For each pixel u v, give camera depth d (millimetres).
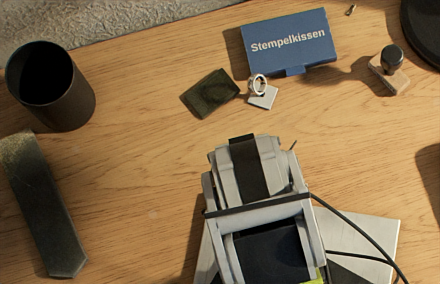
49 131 1031
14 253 1008
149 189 1020
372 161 1026
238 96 1038
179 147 1028
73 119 998
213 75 1036
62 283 1003
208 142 1029
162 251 1009
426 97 1039
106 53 1047
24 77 986
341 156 1027
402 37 1050
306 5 1057
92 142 1029
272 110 1036
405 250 1009
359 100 1038
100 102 1037
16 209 1017
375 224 1002
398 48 977
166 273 1005
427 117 1035
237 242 611
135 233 1012
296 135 1031
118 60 1045
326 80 1042
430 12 1034
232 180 643
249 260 617
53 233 1003
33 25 1005
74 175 1023
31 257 1008
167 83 1041
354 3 1057
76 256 999
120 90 1039
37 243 1001
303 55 1031
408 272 1005
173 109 1036
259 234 612
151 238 1011
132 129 1032
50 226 1004
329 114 1035
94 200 1018
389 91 1040
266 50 1032
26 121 1033
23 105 955
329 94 1039
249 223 606
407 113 1035
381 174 1024
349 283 982
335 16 1054
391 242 999
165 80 1041
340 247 998
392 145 1029
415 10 1036
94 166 1025
